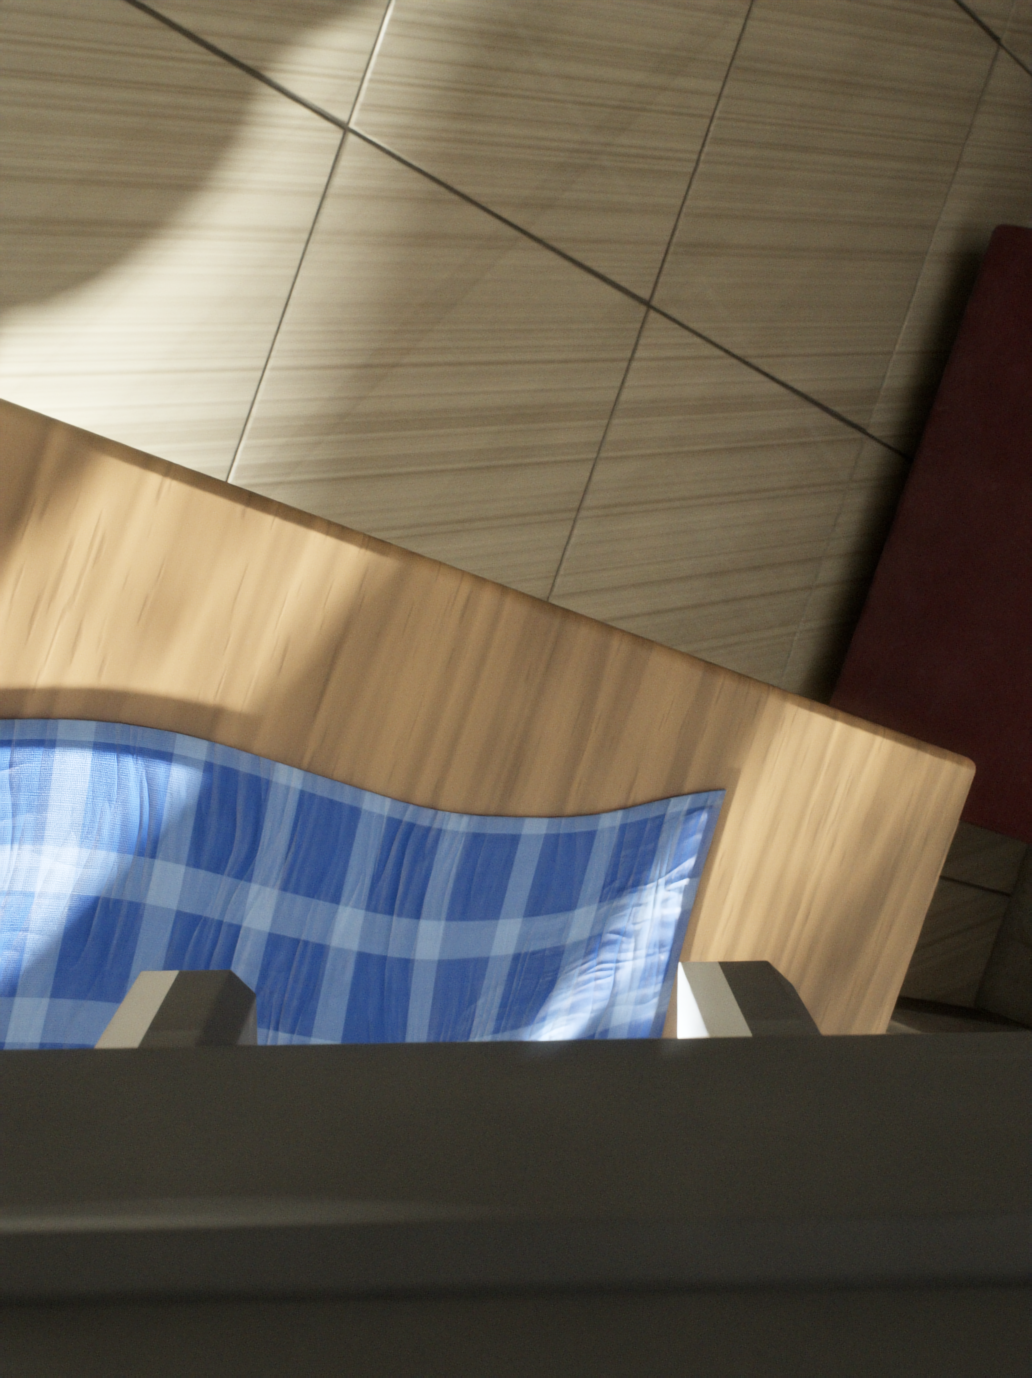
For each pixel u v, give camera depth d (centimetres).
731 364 210.6
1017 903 285.9
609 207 191.4
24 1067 12.2
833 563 233.6
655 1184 10.8
